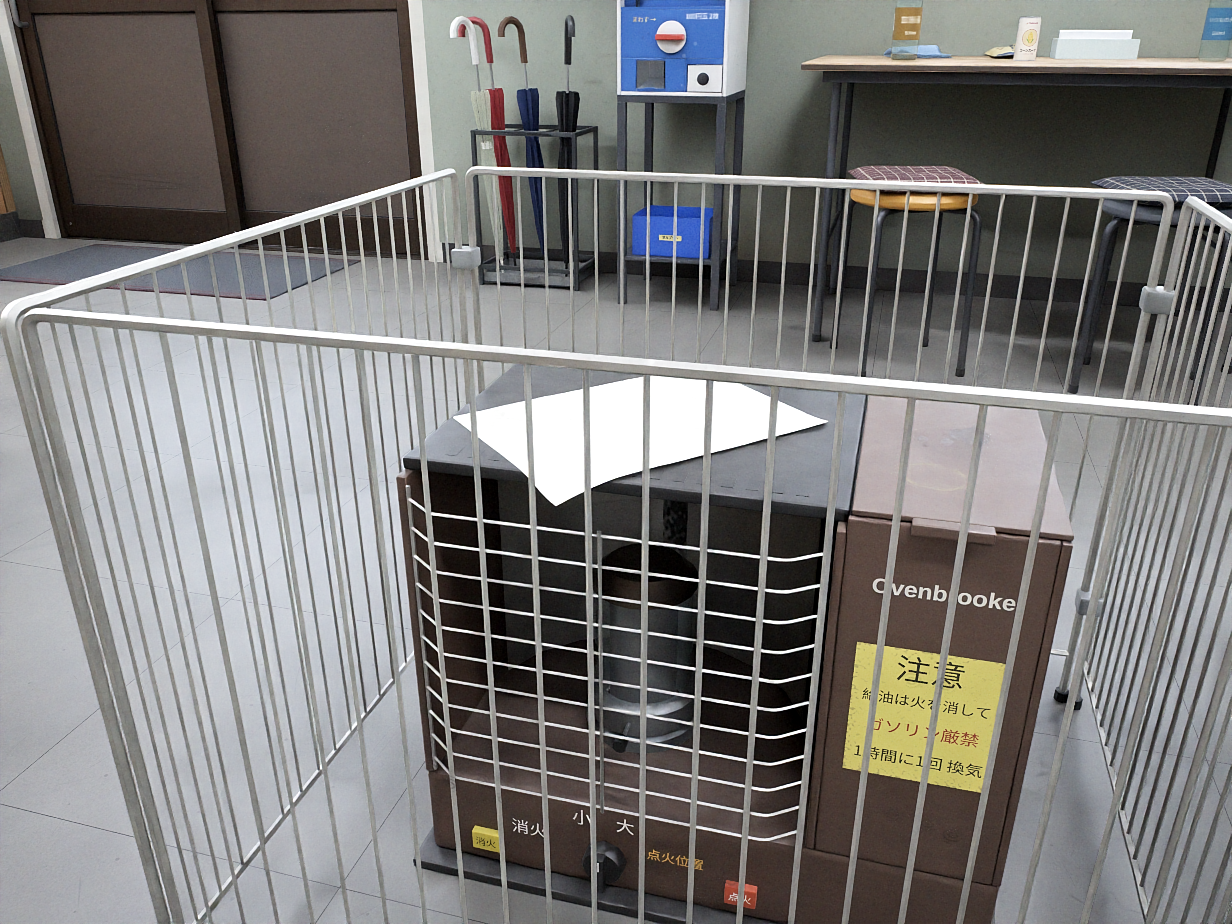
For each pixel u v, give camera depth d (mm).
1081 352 2306
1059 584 735
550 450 882
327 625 1447
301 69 3611
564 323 2911
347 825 1084
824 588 536
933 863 868
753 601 1117
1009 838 836
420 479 891
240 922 966
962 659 781
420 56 3383
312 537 1696
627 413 965
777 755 1016
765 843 913
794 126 3141
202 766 1171
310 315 3000
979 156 3028
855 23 2978
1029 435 898
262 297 3182
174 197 3920
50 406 638
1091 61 2492
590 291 3260
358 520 1081
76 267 3592
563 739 1040
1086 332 2286
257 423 2184
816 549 978
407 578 905
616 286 3322
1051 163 2981
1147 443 2066
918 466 836
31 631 1433
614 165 3347
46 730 1231
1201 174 2883
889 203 2293
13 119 3934
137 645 1401
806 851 903
